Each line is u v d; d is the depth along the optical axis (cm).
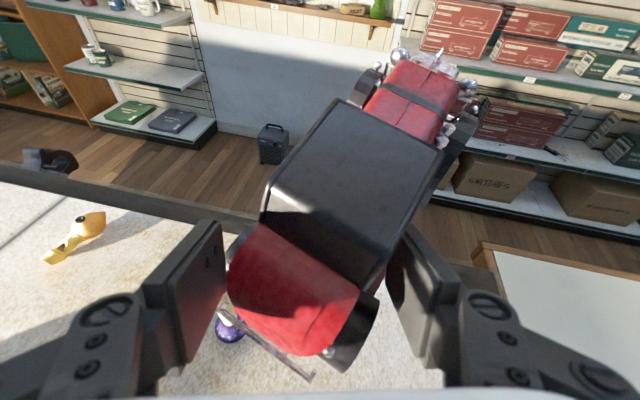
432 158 8.9
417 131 11.7
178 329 7.0
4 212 41.7
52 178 49.4
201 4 160.0
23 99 213.1
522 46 125.0
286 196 8.3
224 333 31.4
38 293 33.9
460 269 44.1
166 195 170.0
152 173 182.6
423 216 179.0
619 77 126.0
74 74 188.0
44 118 214.2
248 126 217.8
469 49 129.8
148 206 47.0
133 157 192.0
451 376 6.9
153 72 180.7
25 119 210.9
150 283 6.4
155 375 6.4
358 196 8.2
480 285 42.4
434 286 7.1
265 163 201.6
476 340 5.5
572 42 130.1
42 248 38.1
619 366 37.5
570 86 122.4
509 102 149.1
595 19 122.7
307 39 163.3
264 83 188.9
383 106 12.2
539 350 5.9
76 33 183.9
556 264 49.0
